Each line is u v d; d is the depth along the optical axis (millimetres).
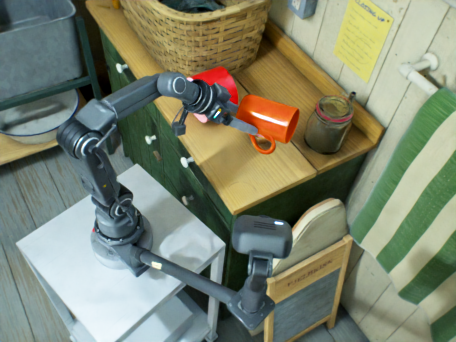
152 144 1756
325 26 1353
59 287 1107
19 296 1903
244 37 1369
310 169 1265
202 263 1159
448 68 1057
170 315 1552
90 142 801
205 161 1265
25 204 2163
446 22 1019
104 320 1065
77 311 1075
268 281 1391
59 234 1191
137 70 1475
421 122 1034
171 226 1219
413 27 1095
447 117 986
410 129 1075
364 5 1193
